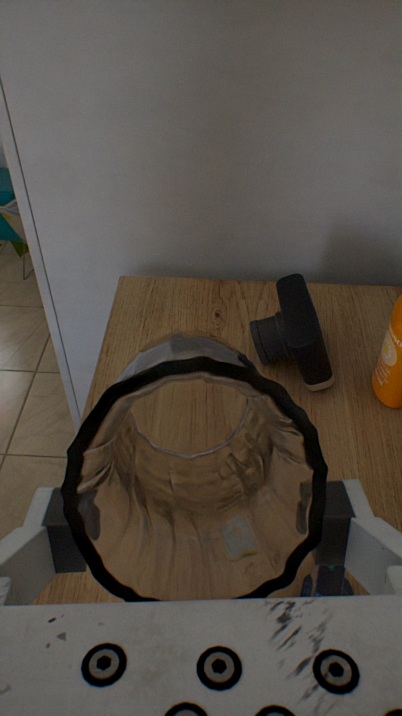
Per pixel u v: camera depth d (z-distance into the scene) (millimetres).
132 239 840
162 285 821
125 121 715
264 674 100
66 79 682
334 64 656
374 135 712
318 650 103
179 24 634
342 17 621
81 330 978
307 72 663
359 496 153
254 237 827
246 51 650
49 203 804
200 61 660
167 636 106
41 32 647
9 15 636
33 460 1611
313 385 660
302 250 839
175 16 629
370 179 754
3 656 103
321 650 103
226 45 647
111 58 663
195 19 630
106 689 98
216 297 802
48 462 1607
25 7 630
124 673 100
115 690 98
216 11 623
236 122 709
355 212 790
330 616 110
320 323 765
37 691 98
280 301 674
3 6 630
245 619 109
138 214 810
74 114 712
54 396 1785
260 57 654
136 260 867
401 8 612
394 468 599
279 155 737
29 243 857
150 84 682
